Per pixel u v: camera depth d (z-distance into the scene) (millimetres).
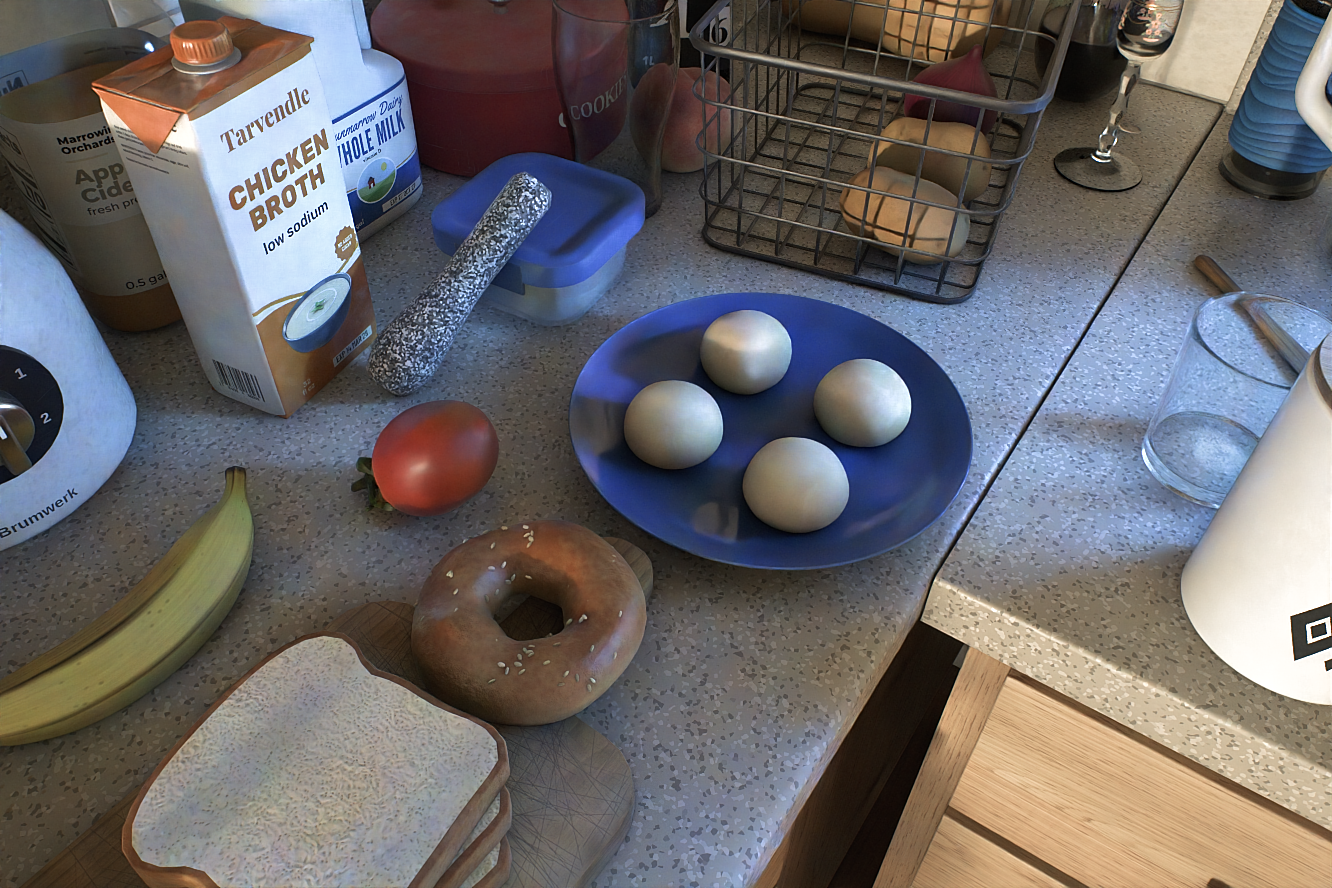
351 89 658
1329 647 449
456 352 645
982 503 563
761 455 535
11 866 414
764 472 526
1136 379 639
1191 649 498
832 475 524
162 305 641
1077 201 785
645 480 557
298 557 528
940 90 584
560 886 395
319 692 408
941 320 677
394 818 372
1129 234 754
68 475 522
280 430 593
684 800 439
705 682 480
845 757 834
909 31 893
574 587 457
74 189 573
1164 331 673
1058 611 513
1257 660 475
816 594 517
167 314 646
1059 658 508
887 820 1389
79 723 447
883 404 564
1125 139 854
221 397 612
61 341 505
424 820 372
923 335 666
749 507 542
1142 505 564
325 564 525
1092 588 523
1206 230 759
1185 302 696
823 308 651
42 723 435
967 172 614
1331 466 408
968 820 675
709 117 753
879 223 688
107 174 575
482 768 386
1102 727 541
